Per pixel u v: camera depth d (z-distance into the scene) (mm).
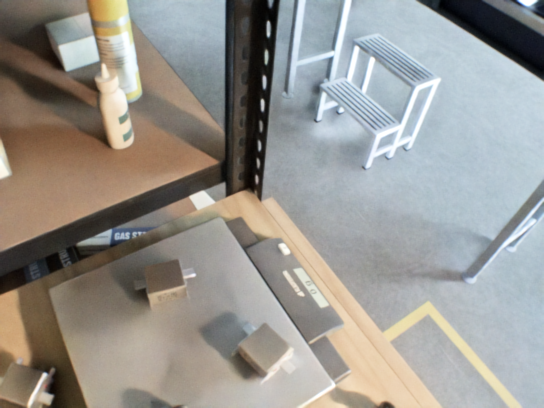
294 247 670
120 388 472
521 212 1371
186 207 1133
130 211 652
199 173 682
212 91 2407
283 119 2292
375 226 1876
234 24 485
